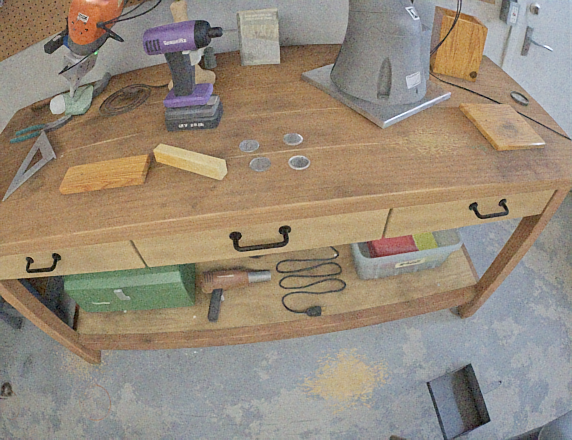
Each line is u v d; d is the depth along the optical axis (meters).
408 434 1.043
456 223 0.751
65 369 1.176
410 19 0.590
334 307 1.188
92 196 0.577
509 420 1.005
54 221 0.540
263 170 0.600
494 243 1.576
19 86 0.836
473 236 1.609
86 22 0.498
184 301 1.160
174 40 0.528
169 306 1.178
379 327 1.337
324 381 1.203
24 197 0.591
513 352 1.201
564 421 0.524
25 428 0.941
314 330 1.165
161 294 1.105
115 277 1.044
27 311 0.807
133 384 1.173
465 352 1.234
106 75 0.885
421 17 0.924
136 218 0.539
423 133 0.672
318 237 0.712
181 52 0.559
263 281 1.259
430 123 0.697
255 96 0.765
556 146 0.675
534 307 1.325
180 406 1.131
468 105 0.730
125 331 1.120
